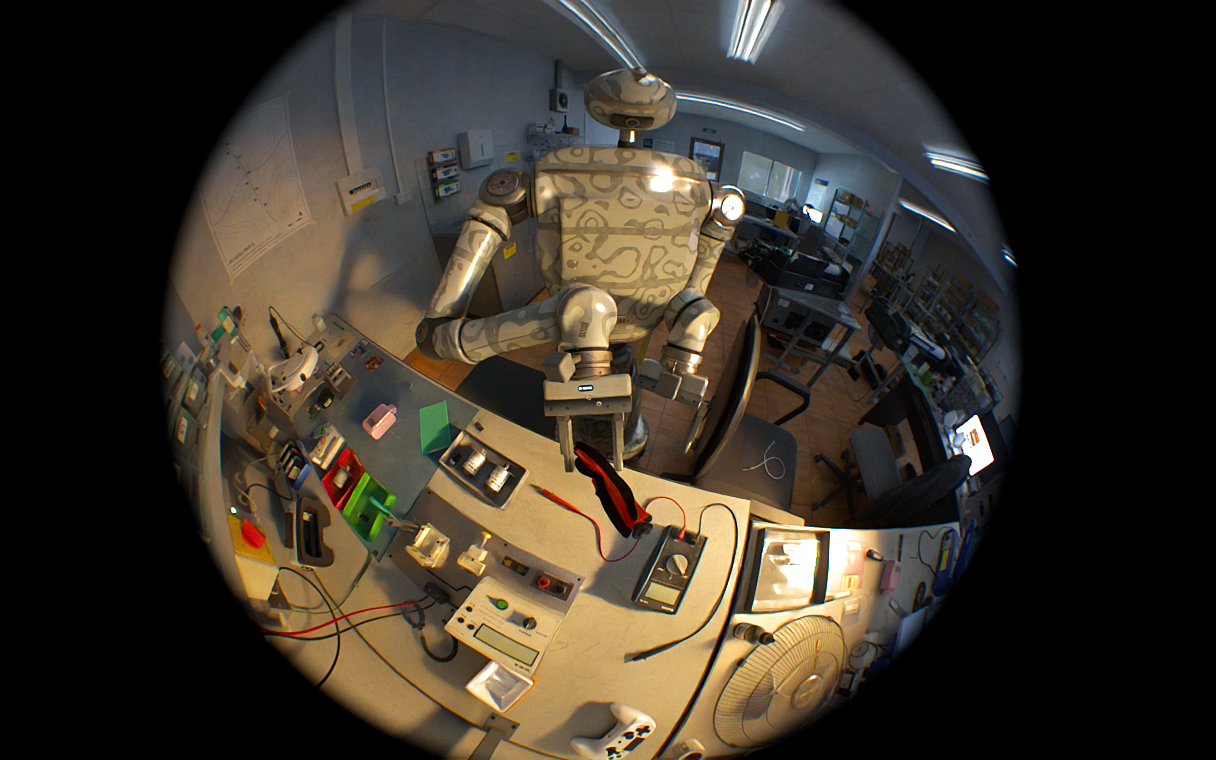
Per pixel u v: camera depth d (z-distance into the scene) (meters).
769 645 0.194
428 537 0.359
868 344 2.115
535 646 0.204
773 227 2.513
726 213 0.444
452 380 1.671
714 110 3.123
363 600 0.207
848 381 1.669
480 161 1.561
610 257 0.482
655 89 0.227
